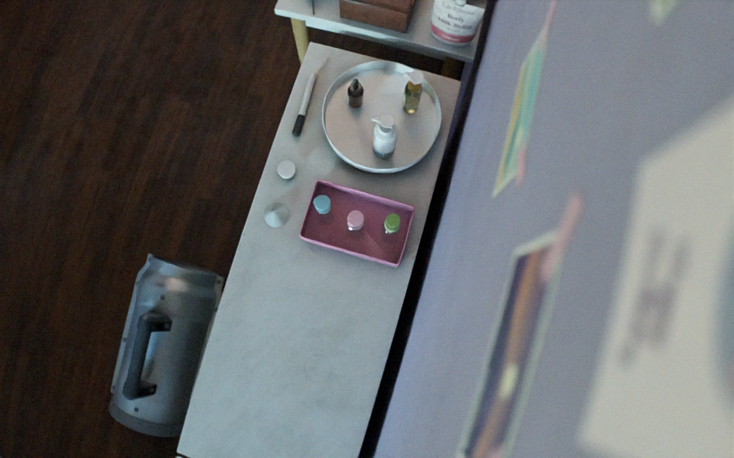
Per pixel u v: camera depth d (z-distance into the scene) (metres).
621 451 0.147
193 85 1.949
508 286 0.369
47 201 1.855
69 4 2.040
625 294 0.183
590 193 0.254
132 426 1.384
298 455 1.007
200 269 1.626
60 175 1.876
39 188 1.866
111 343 1.751
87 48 1.990
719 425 0.102
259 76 1.955
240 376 1.039
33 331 1.753
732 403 0.100
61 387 1.714
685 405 0.122
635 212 0.192
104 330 1.760
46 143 1.904
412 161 1.088
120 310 1.775
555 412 0.217
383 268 1.085
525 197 0.397
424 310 0.913
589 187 0.258
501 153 0.563
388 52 1.976
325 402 1.030
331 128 1.132
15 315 1.764
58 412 1.694
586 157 0.274
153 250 1.819
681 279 0.145
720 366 0.111
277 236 1.097
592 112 0.281
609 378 0.175
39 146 1.902
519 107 0.517
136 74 1.961
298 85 1.167
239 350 1.050
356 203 1.109
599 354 0.192
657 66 0.200
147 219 1.842
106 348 1.747
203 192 1.863
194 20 2.009
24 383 1.712
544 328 0.267
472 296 0.503
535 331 0.278
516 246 0.384
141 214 1.846
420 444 0.533
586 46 0.321
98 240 1.826
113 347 1.748
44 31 2.014
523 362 0.282
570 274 0.252
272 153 1.134
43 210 1.848
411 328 1.062
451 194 1.025
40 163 1.887
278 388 1.035
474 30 1.108
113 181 1.871
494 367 0.340
